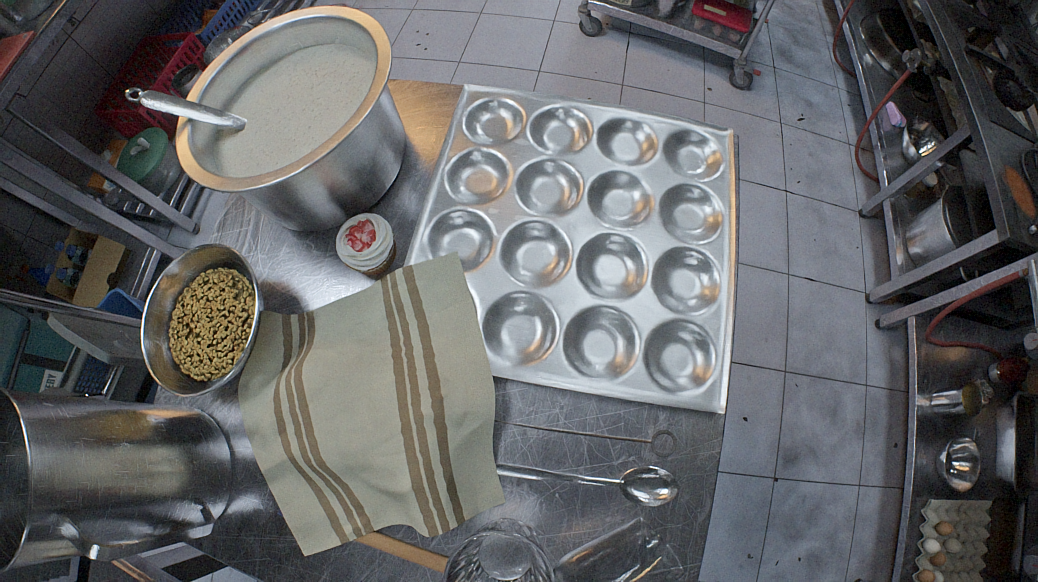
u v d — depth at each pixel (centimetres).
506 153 49.9
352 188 43.5
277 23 41.1
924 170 103.5
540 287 44.8
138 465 27.6
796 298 128.2
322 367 38.8
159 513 29.0
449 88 55.2
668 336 44.2
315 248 48.2
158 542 24.9
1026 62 107.1
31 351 82.5
